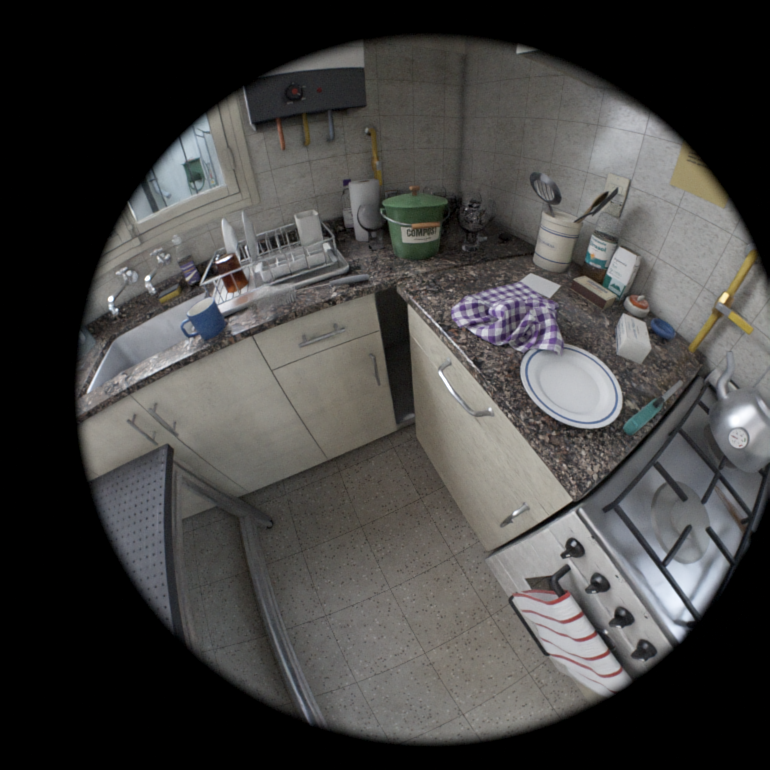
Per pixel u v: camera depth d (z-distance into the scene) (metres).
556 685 0.629
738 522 0.275
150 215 0.560
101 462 0.519
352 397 0.985
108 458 0.532
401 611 0.863
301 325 0.682
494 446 0.567
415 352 0.814
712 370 0.496
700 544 0.267
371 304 0.752
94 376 0.517
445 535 1.073
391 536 1.067
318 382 0.852
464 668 0.711
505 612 0.852
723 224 0.343
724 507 0.299
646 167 0.436
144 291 0.704
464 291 0.625
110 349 0.616
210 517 1.041
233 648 0.671
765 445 0.258
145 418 0.557
